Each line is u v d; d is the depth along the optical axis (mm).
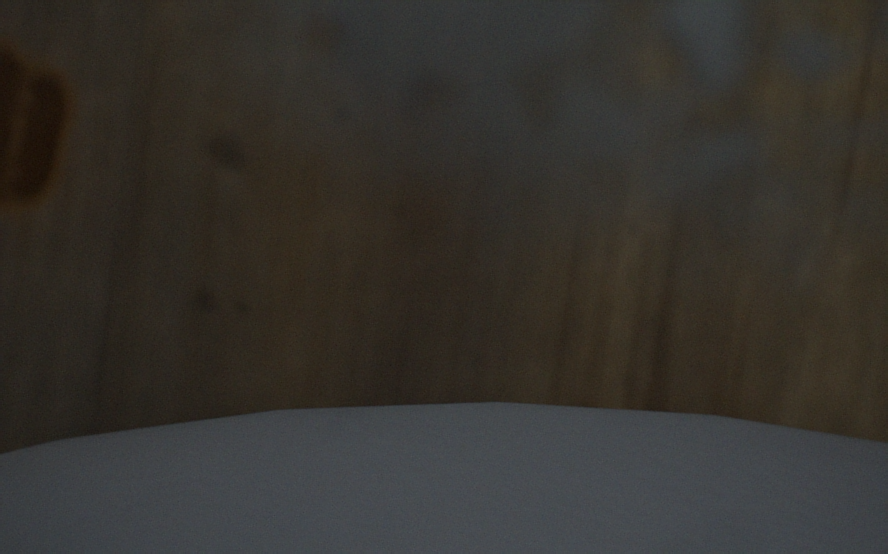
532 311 259
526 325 259
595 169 259
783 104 259
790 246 260
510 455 60
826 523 58
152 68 255
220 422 65
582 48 257
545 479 59
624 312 260
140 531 58
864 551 57
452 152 257
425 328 259
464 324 259
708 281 260
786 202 260
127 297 257
